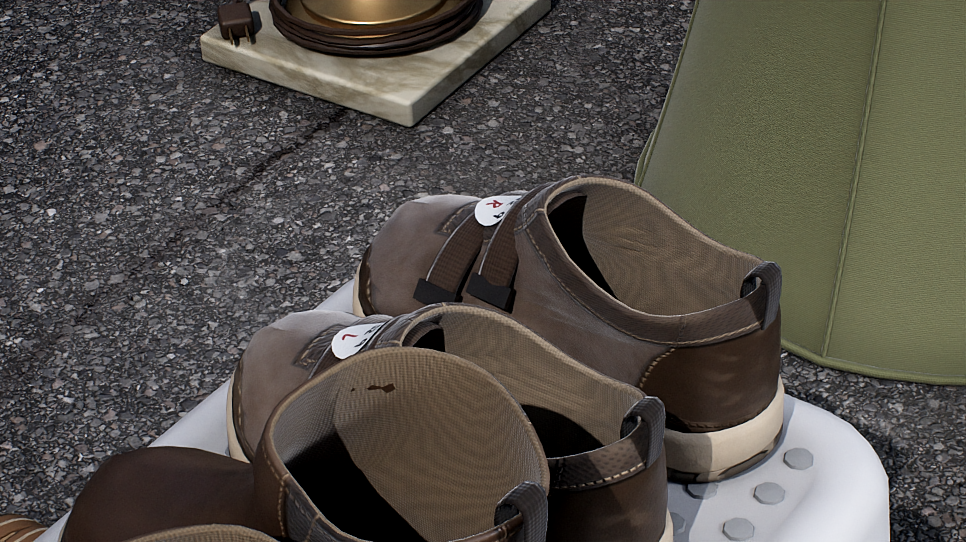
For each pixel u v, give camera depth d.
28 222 1.421
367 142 1.483
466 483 0.626
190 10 1.649
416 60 1.525
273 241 1.391
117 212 1.426
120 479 0.685
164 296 1.347
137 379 1.280
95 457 1.222
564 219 0.796
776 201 1.257
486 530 0.624
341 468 0.656
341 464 0.652
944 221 1.204
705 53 1.303
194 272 1.366
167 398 1.264
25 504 1.191
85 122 1.522
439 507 0.637
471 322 0.712
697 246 0.760
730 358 0.719
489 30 1.555
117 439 1.235
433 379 0.617
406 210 0.808
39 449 1.230
